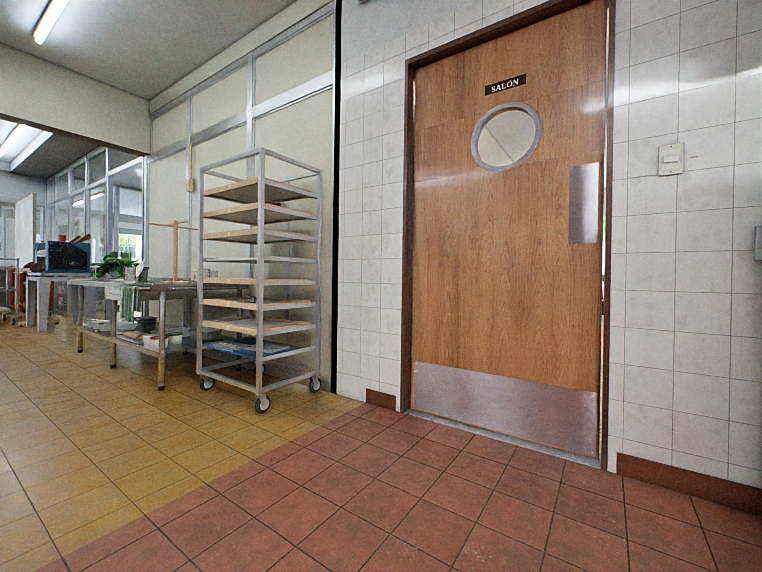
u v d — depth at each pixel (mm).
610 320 1360
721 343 1176
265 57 2689
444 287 1834
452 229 1809
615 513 1118
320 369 2326
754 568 911
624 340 1333
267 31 2626
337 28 2217
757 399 1126
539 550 961
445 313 1830
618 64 1347
